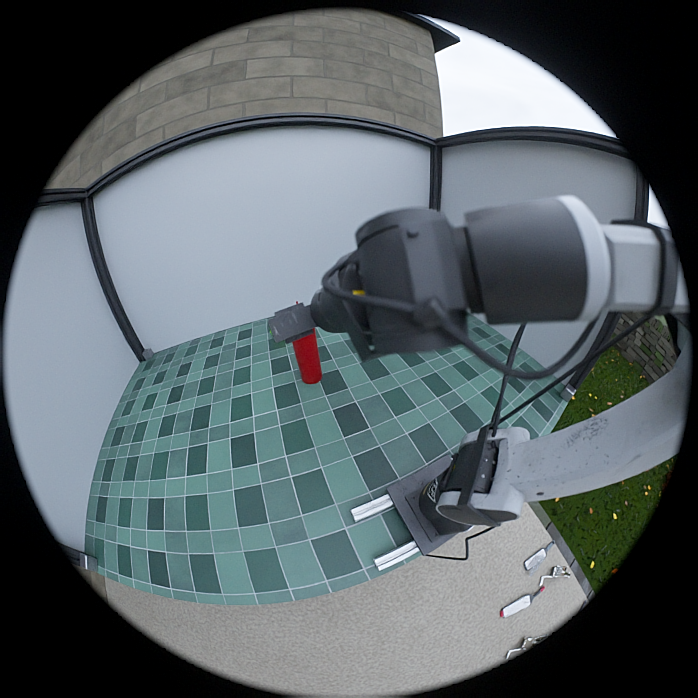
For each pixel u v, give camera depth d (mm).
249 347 623
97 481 175
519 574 348
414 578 520
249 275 656
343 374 513
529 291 51
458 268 69
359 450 349
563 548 353
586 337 58
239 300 694
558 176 202
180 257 500
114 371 408
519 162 288
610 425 53
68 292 182
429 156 563
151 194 313
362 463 328
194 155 309
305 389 475
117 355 437
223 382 495
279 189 512
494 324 76
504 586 331
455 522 158
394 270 84
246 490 278
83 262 228
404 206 696
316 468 322
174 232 439
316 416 413
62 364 167
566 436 88
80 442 178
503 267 53
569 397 347
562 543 386
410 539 213
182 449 324
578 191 172
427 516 213
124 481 216
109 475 207
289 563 185
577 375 337
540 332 476
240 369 537
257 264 645
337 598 463
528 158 251
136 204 299
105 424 306
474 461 150
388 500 258
